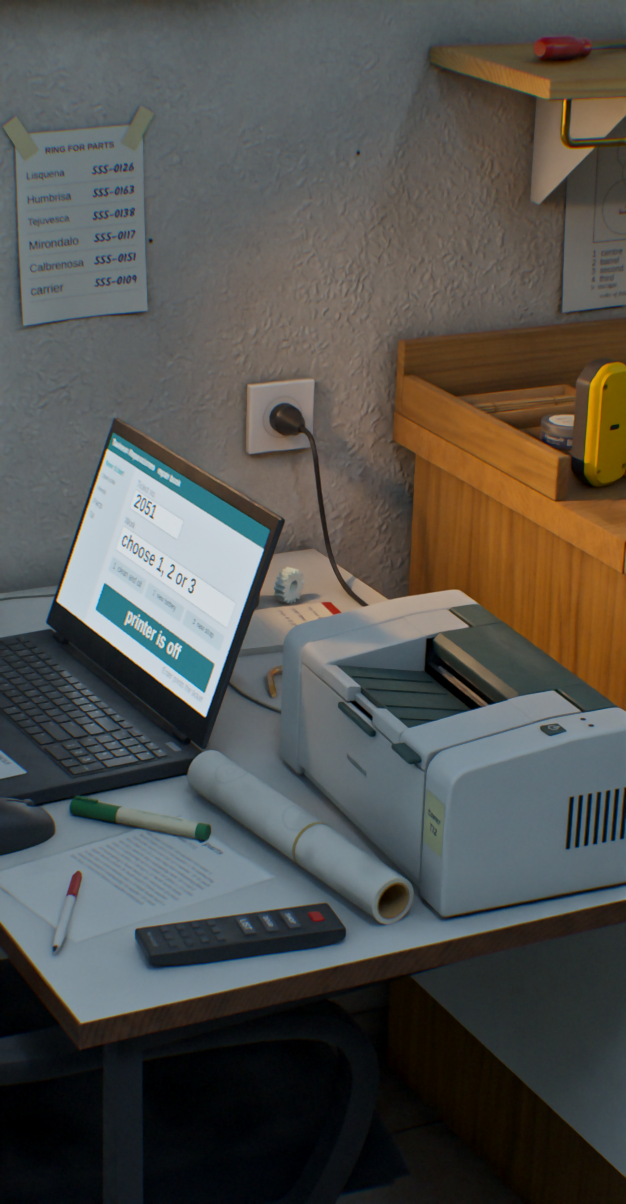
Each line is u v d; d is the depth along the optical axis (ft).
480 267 9.622
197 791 7.483
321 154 9.120
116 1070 6.437
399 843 7.016
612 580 8.522
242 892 6.959
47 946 6.624
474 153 9.430
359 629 7.559
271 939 6.611
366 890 6.782
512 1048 8.422
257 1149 7.362
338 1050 7.204
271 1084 7.647
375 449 9.685
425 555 9.702
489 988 8.509
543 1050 8.232
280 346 9.322
